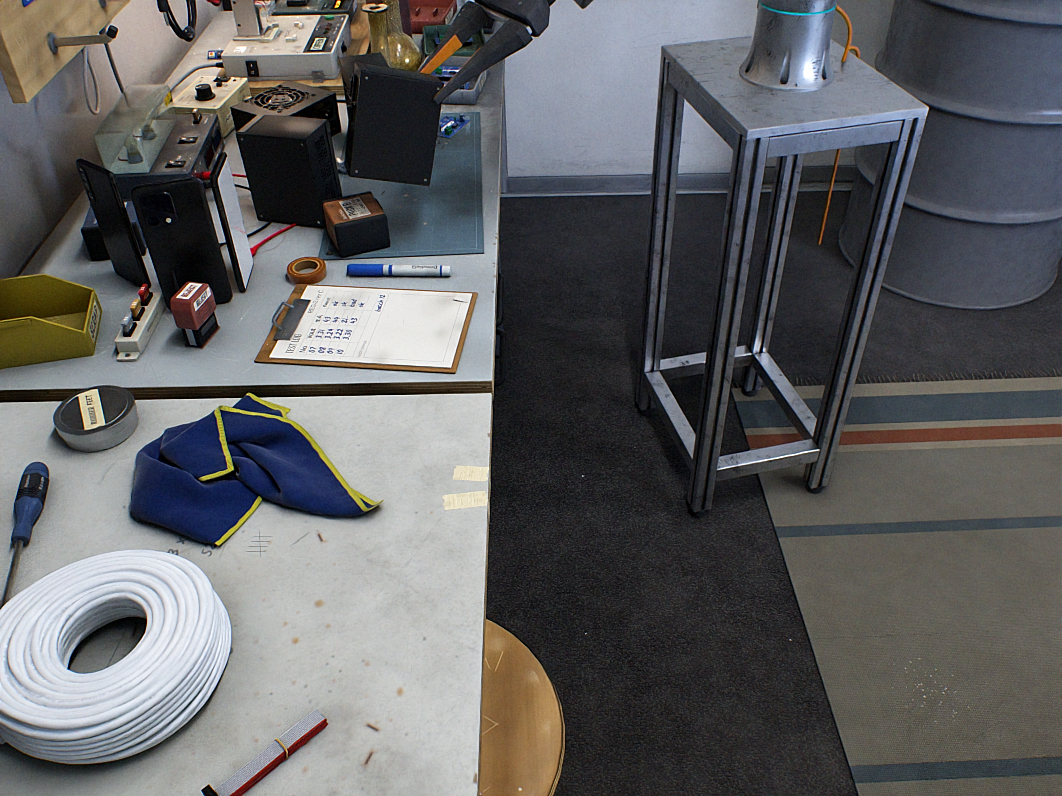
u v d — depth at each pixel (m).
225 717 0.692
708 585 1.875
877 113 1.475
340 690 0.708
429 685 0.710
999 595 1.840
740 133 1.464
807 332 2.523
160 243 1.037
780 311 2.601
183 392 0.998
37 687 0.649
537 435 2.224
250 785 0.651
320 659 0.730
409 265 1.145
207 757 0.668
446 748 0.671
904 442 2.181
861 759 1.583
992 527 1.976
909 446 2.170
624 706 1.671
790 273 2.748
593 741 1.620
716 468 1.920
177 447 0.866
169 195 1.005
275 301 1.112
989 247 2.468
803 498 2.049
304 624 0.755
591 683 1.708
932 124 2.355
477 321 1.075
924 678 1.701
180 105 1.435
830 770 1.573
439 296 1.107
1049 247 2.510
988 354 2.437
